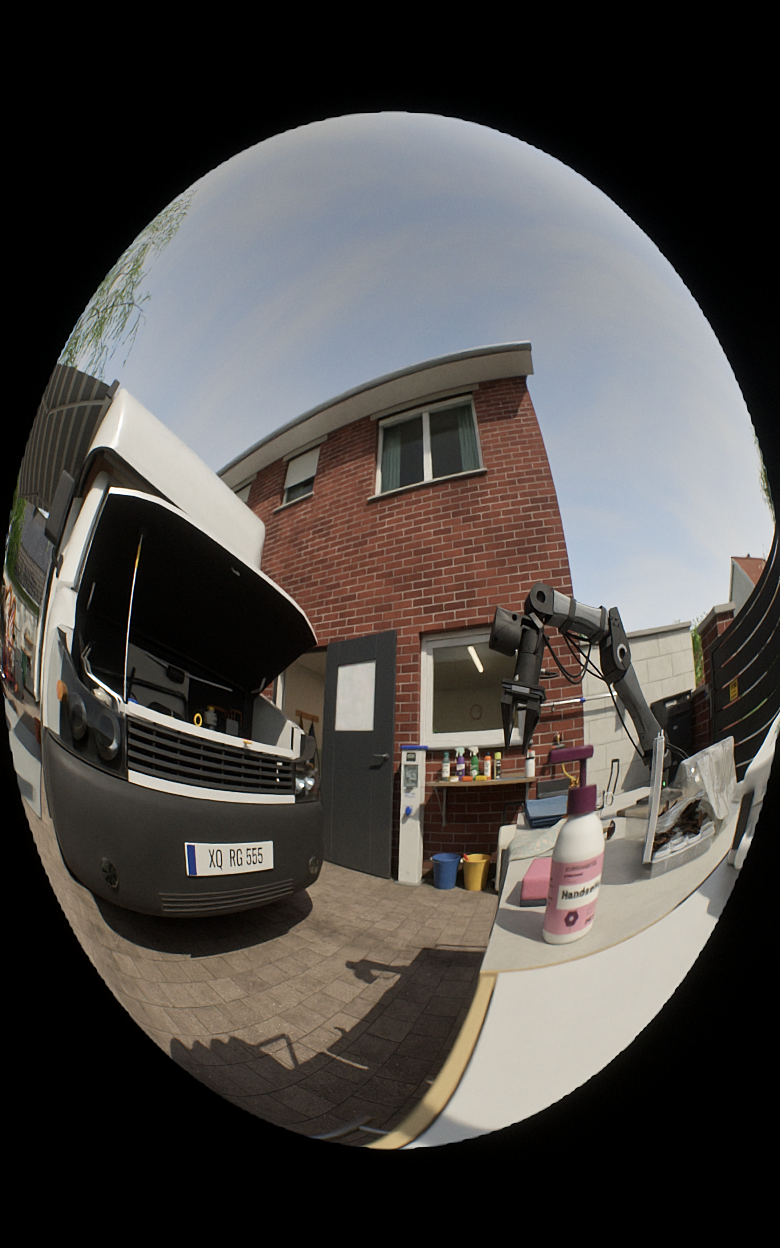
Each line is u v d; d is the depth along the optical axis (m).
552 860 0.249
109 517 0.831
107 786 0.613
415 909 2.194
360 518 4.451
